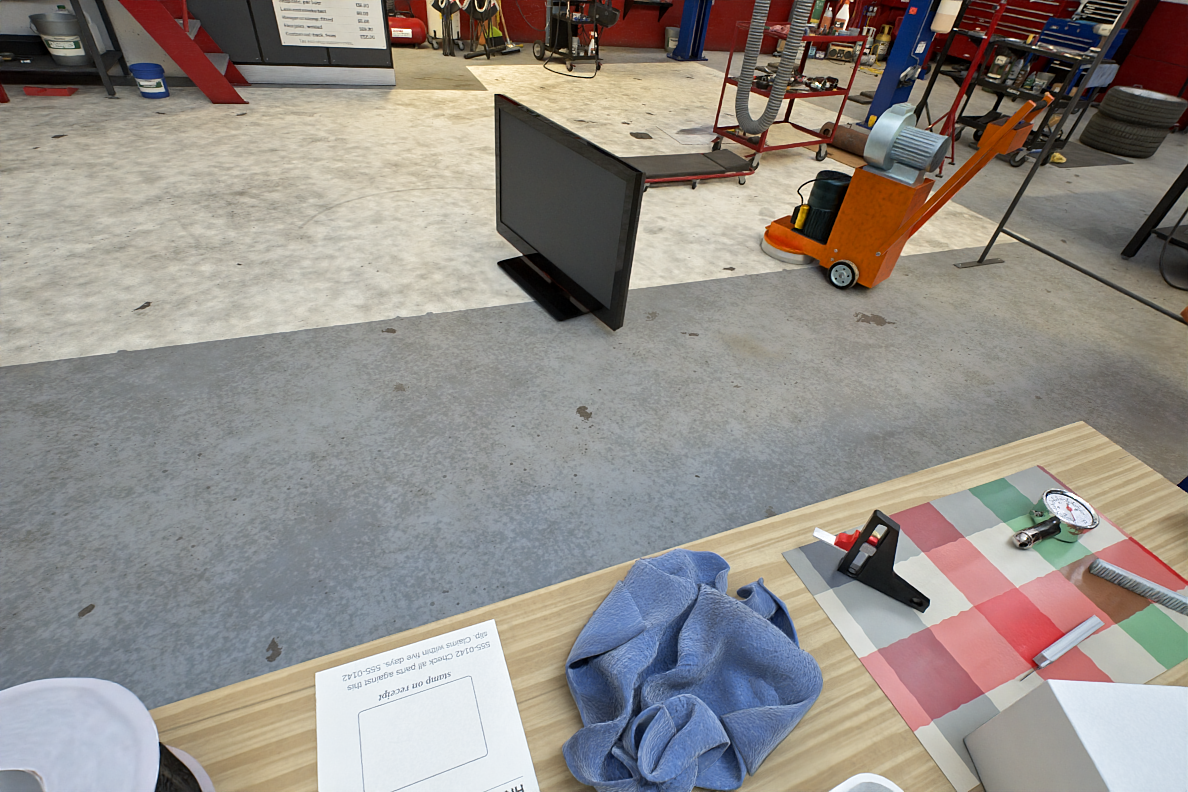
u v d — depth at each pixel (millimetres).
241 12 4403
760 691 444
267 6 4439
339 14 4634
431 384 2078
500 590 1488
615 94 5701
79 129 3577
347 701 429
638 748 411
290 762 396
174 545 1490
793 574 556
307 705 425
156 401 1874
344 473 1727
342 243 2810
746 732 413
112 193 2964
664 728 395
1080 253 3718
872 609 534
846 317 2764
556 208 2433
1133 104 5672
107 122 3716
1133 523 655
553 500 1731
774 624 461
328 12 4599
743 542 579
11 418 1757
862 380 2376
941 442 2124
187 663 1275
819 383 2329
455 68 5844
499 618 491
